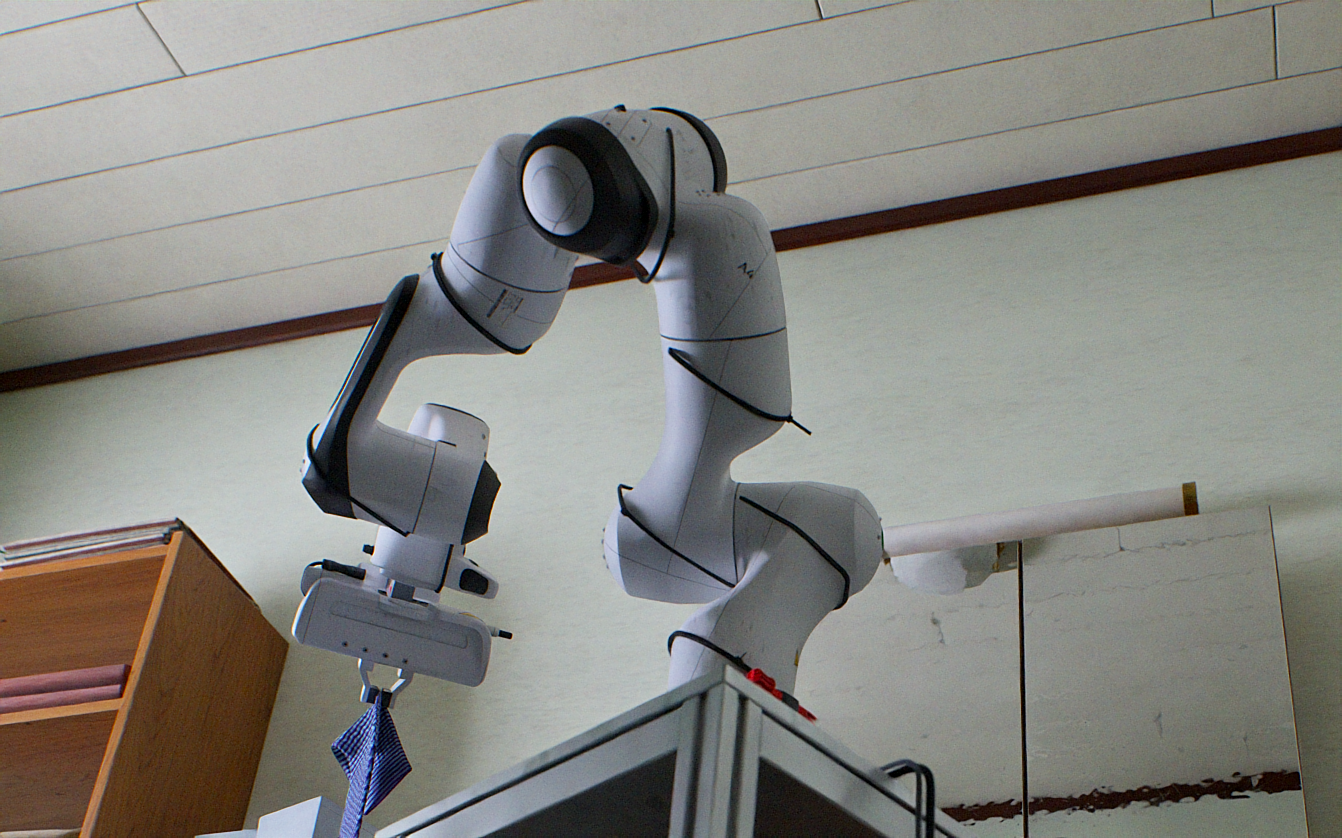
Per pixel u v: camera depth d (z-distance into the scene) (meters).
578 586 2.717
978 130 2.837
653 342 2.973
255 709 2.688
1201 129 2.827
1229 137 2.840
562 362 3.004
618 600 2.681
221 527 2.998
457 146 2.885
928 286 2.878
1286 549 2.421
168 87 2.794
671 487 1.457
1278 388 2.577
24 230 3.061
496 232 1.431
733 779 1.103
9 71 2.773
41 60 2.754
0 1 2.663
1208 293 2.713
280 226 3.042
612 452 2.856
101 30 2.705
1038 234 2.878
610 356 2.982
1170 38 2.681
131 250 3.096
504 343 1.502
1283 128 2.822
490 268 1.448
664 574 1.489
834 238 2.980
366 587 1.731
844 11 2.651
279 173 2.941
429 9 2.661
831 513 1.473
